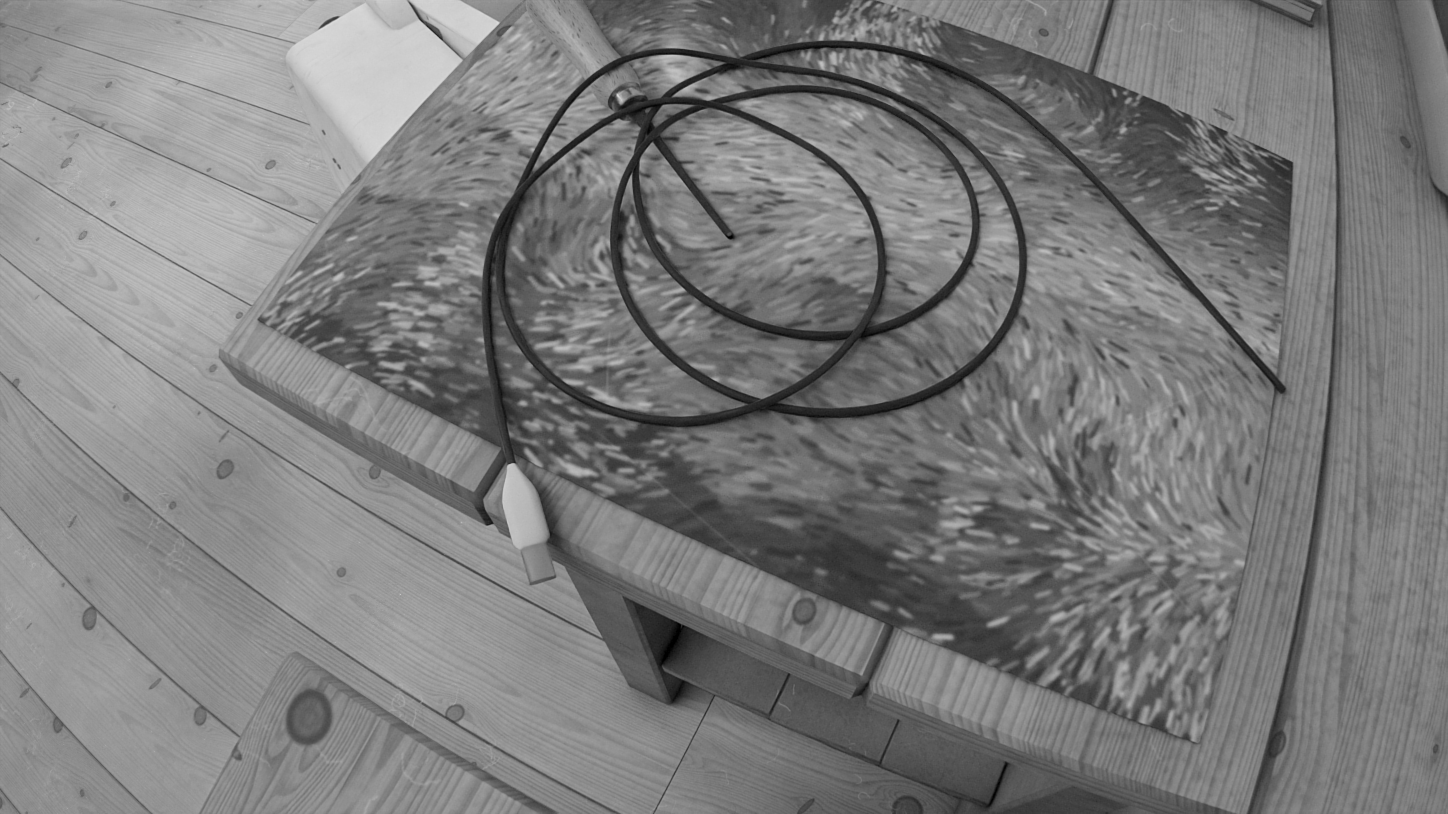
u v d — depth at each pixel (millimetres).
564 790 932
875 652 290
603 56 402
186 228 1353
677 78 425
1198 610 291
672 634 839
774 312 355
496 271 362
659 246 372
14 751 885
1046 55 440
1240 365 343
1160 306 358
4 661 952
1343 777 255
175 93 1543
